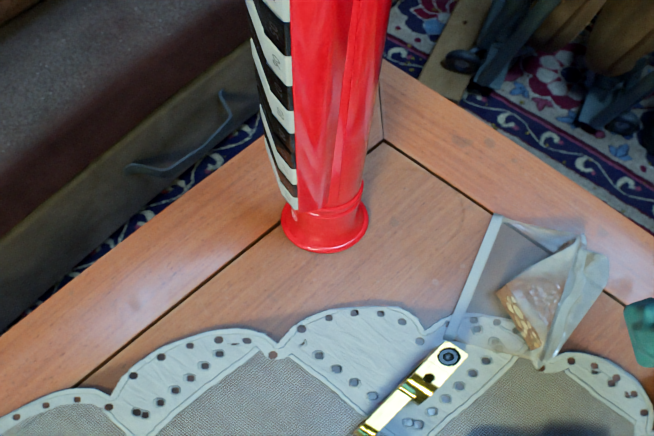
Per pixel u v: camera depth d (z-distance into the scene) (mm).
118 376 375
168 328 388
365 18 190
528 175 437
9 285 760
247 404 372
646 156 1016
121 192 823
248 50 806
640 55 860
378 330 388
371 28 197
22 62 607
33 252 751
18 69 604
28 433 359
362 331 387
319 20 179
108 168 754
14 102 591
